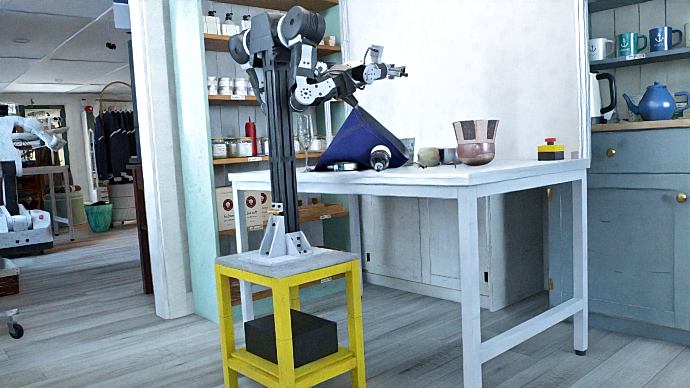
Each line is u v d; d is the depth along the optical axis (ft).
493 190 5.019
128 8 9.215
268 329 5.635
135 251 15.584
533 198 9.013
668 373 5.813
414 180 5.174
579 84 6.191
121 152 20.580
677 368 5.918
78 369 6.900
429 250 9.118
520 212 8.757
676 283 6.402
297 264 5.313
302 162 10.521
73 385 6.403
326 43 9.787
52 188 19.766
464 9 7.392
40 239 15.745
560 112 6.553
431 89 7.975
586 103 6.179
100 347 7.692
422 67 8.039
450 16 7.568
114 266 13.545
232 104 9.259
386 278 10.188
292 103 5.078
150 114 8.599
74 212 22.556
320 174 6.228
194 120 8.400
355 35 9.032
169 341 7.817
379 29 8.647
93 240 18.185
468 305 4.888
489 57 7.203
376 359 6.762
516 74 6.903
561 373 6.020
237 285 8.637
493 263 8.295
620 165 6.766
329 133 8.848
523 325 5.607
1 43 19.946
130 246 16.524
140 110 8.766
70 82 31.084
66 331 8.493
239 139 8.718
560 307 6.115
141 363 7.019
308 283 9.531
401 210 9.534
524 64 6.801
